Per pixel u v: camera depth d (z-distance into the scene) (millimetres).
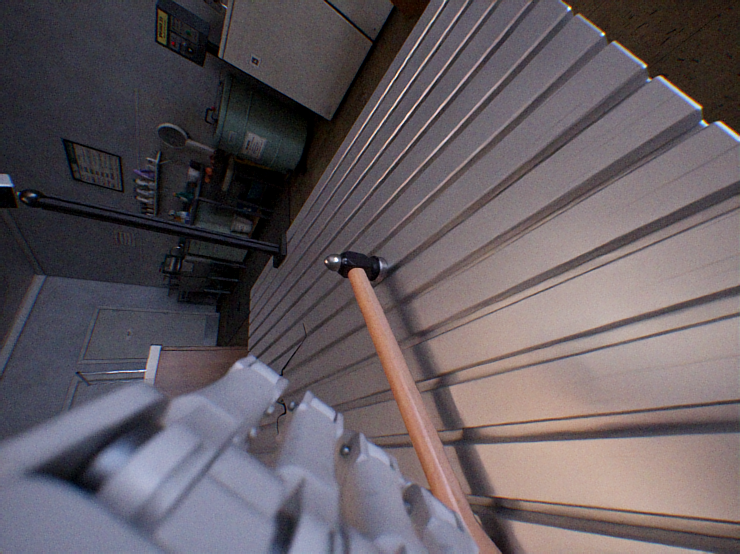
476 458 179
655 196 129
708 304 118
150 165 3182
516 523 155
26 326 4371
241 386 56
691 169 121
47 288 4722
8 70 2317
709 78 593
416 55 305
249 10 1630
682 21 643
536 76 186
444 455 174
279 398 499
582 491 134
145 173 3265
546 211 172
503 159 197
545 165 172
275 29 1728
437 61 274
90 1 2051
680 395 113
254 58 1842
